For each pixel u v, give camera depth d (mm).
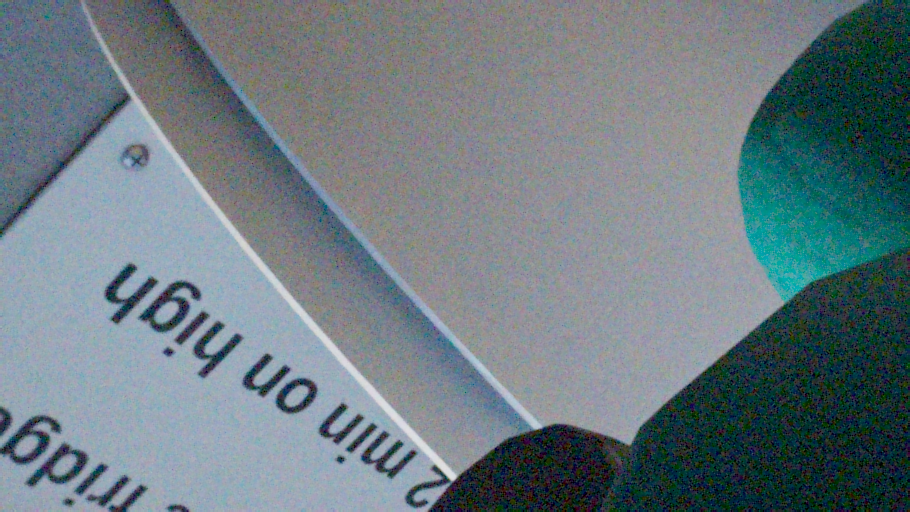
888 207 77
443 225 205
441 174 207
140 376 494
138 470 513
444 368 204
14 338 468
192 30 223
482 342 201
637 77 213
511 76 212
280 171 213
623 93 212
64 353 478
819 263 81
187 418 510
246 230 209
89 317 475
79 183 451
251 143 215
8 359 471
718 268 208
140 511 522
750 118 215
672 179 209
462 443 203
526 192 207
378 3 219
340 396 531
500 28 215
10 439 486
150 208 464
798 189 81
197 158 215
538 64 212
